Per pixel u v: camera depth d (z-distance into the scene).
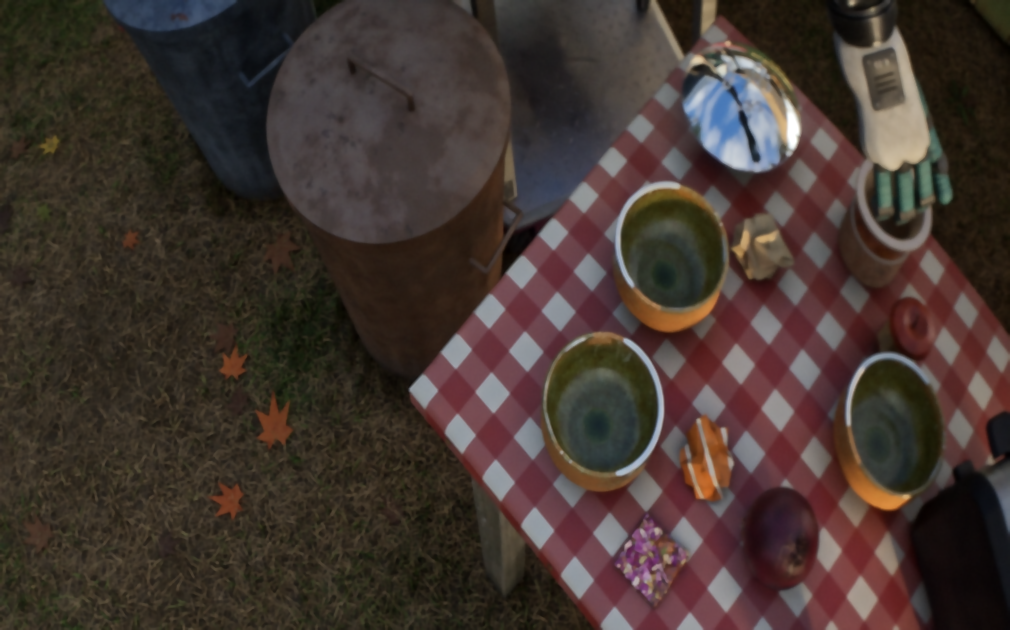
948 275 0.820
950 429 0.794
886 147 0.585
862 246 0.809
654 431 0.821
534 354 0.938
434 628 1.803
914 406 0.786
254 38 1.609
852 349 0.842
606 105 1.756
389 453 1.900
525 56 1.827
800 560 0.749
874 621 0.789
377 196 1.329
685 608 0.848
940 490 0.749
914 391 0.775
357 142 1.339
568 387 0.904
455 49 1.340
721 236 0.835
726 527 0.851
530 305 0.949
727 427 0.845
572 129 1.767
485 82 1.324
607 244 0.938
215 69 1.644
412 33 1.358
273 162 1.408
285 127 1.402
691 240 0.894
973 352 0.797
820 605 0.809
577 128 1.764
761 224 0.863
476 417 0.943
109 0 1.573
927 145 0.572
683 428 0.881
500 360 0.947
